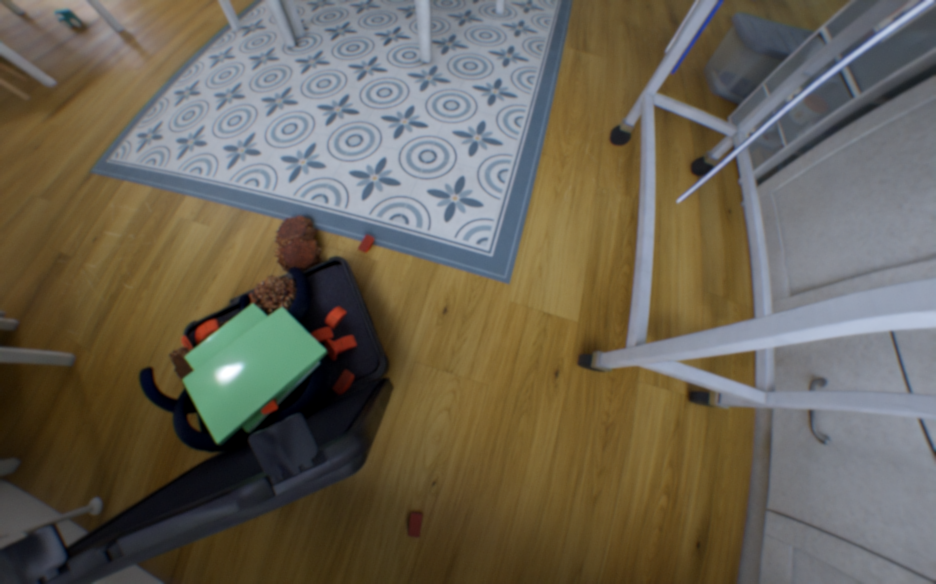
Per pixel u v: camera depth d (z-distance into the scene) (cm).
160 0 130.2
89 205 80.8
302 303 57.8
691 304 70.6
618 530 54.9
